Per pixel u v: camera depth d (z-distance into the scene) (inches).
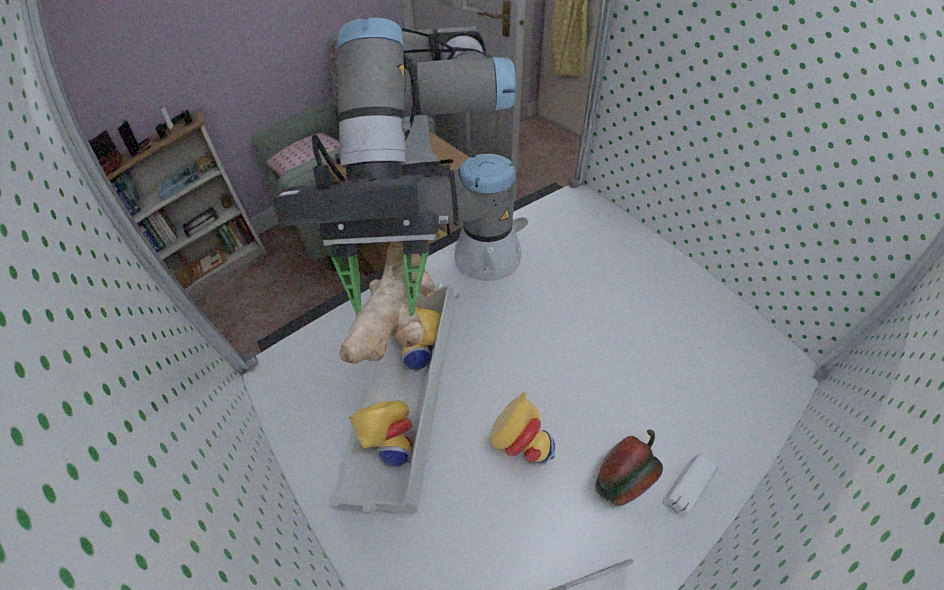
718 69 20.16
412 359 23.06
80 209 9.66
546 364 24.86
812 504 12.00
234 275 73.20
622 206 34.00
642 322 26.81
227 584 8.25
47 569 2.64
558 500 19.90
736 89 20.01
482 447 21.69
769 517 14.82
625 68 25.64
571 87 95.51
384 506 17.86
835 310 21.56
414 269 14.80
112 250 11.87
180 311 17.98
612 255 30.65
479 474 20.77
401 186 11.02
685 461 20.94
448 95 15.53
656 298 28.10
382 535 18.66
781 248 23.29
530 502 19.86
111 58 36.25
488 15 51.37
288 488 19.58
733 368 24.55
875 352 16.36
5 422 3.27
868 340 18.72
